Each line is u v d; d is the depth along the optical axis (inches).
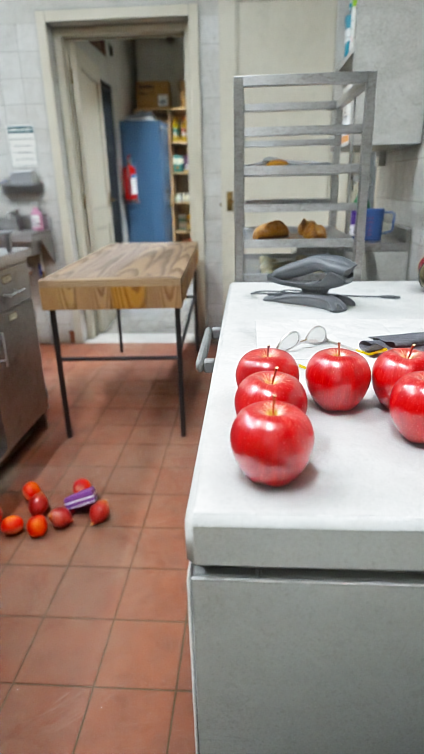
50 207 139.50
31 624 54.56
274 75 51.19
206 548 17.26
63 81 132.19
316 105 69.16
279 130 53.82
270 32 116.20
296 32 116.06
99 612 55.90
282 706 19.71
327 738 20.19
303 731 20.13
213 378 29.48
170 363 133.56
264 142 71.13
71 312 149.79
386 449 20.90
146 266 95.00
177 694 46.69
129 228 232.80
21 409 86.57
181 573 61.24
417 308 43.67
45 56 126.11
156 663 49.77
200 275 142.94
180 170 248.69
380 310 43.29
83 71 143.98
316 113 121.79
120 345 142.55
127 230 232.62
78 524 70.58
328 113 121.71
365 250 77.74
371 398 25.83
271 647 18.67
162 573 61.30
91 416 103.75
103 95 205.05
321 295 44.42
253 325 39.62
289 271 45.49
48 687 47.63
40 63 127.22
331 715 19.72
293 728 20.11
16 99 130.48
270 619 18.19
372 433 22.25
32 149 134.35
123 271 90.00
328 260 43.00
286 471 17.60
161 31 127.18
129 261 101.83
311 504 17.45
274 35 116.39
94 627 54.00
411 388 20.39
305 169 55.01
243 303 46.98
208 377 123.26
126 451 89.72
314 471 19.43
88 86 150.58
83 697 46.62
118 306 84.14
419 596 17.41
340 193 127.56
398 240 79.24
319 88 119.90
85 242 148.99
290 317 41.72
